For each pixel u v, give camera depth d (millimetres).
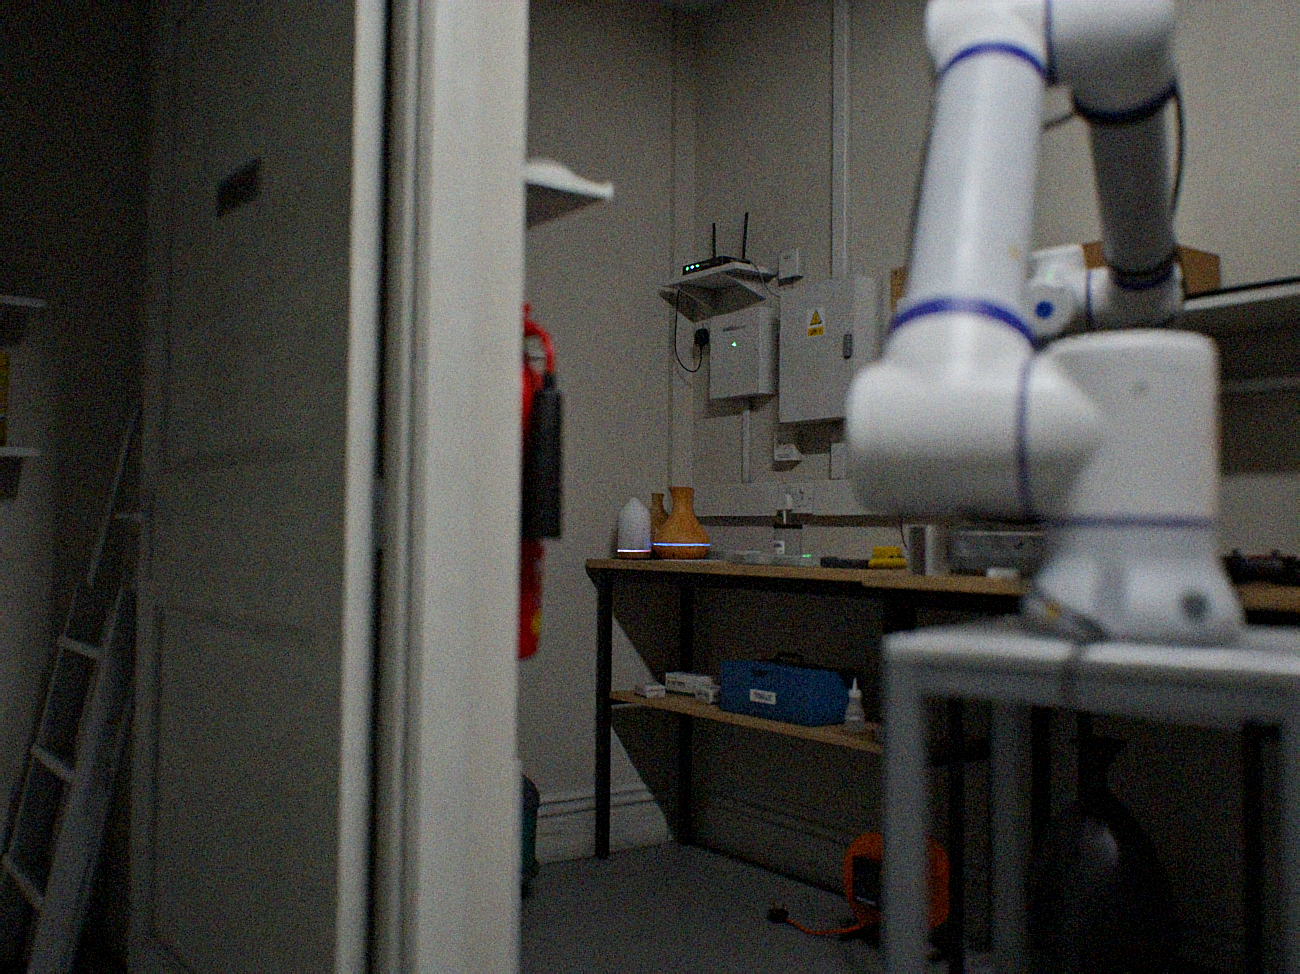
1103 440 1139
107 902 2905
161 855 2197
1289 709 951
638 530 3641
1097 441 1141
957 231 1338
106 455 2974
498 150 1632
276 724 1794
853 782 3391
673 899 3298
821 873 3453
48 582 2891
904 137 3318
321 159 1734
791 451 3587
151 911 2223
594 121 3837
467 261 1583
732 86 3922
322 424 1677
